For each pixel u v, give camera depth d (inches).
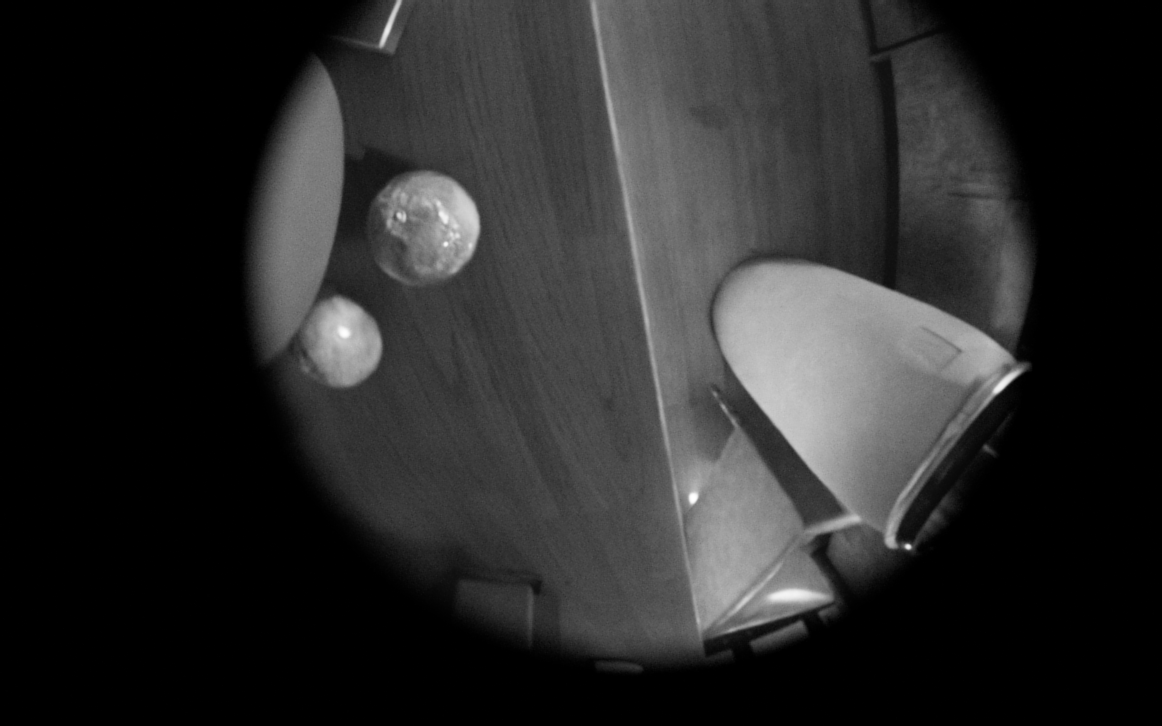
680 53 39.15
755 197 46.41
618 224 8.42
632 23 37.03
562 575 12.12
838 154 47.06
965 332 18.73
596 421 9.91
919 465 15.36
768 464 34.73
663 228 45.16
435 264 5.90
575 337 9.03
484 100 7.00
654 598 14.09
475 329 8.44
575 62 7.15
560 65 7.11
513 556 11.24
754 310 36.16
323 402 8.05
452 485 9.70
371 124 6.54
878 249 53.47
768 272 39.22
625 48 37.84
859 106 45.52
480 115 7.08
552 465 10.12
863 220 51.16
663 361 50.79
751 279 40.57
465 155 7.26
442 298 8.05
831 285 30.69
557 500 10.62
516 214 7.88
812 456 24.10
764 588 36.23
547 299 8.60
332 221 2.00
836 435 21.23
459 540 10.53
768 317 33.51
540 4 6.58
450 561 10.84
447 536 10.38
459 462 9.49
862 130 46.73
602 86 7.43
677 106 41.05
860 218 50.93
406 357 8.26
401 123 6.71
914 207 43.22
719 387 54.29
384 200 5.38
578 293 8.71
